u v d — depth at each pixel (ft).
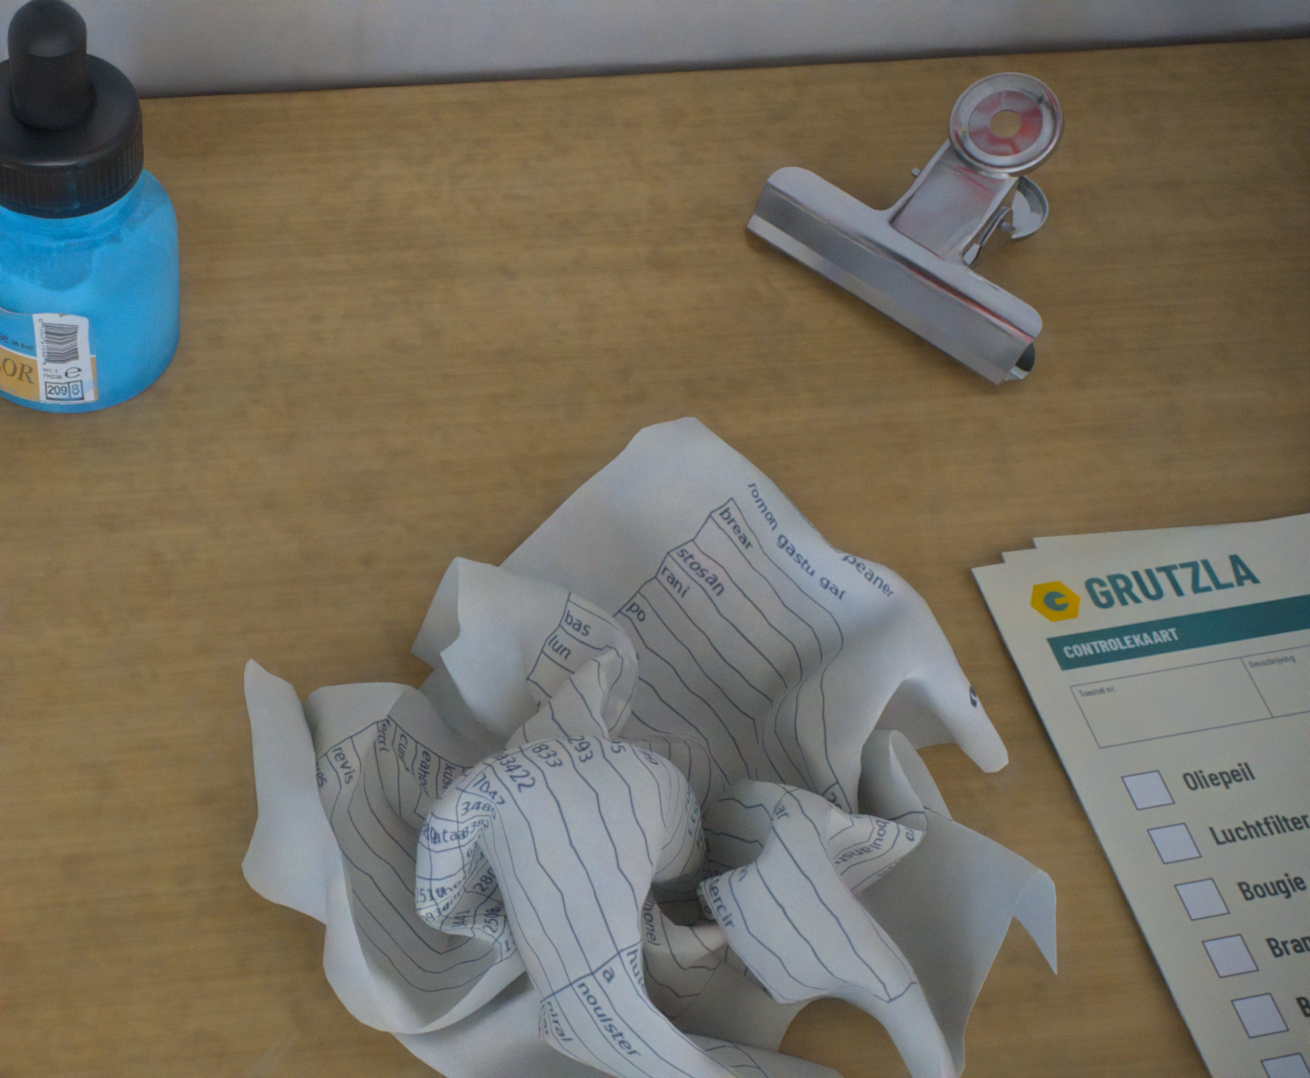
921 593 1.826
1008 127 2.134
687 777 1.668
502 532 1.843
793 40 2.179
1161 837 1.699
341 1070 1.575
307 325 1.959
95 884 1.648
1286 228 2.074
